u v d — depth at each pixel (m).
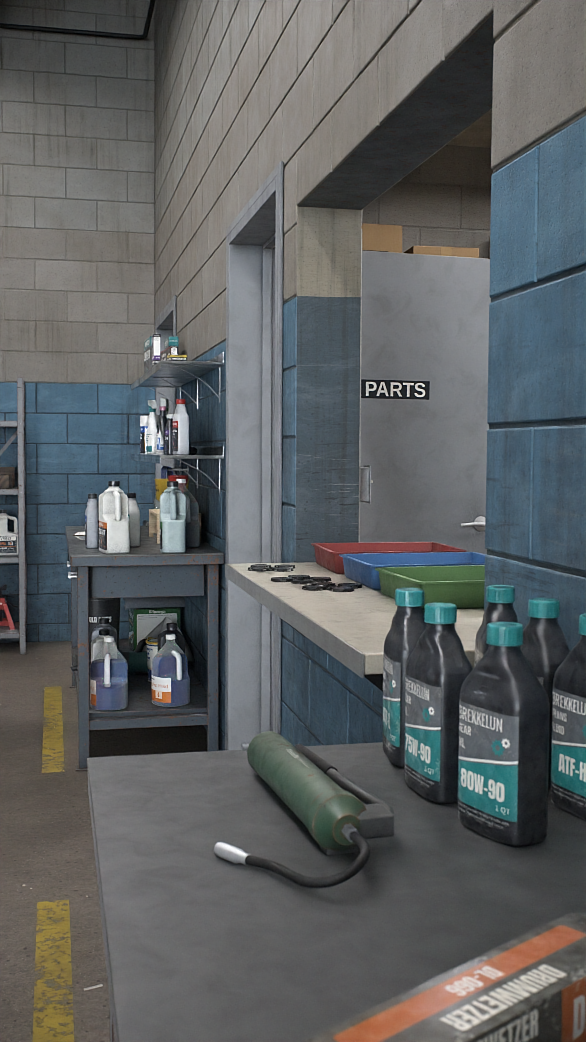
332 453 3.230
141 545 4.872
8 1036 2.448
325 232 3.185
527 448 1.634
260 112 3.688
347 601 2.392
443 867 1.117
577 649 1.273
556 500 1.541
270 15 3.505
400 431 4.479
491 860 1.137
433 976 0.885
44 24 7.244
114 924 0.979
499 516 1.737
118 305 7.454
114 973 0.887
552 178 1.545
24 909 3.125
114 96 7.366
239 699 4.404
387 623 2.089
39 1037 2.444
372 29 2.401
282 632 3.397
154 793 1.353
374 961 0.910
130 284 7.463
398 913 1.005
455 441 4.559
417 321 4.474
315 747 1.567
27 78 7.242
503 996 0.741
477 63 1.990
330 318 3.204
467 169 5.242
